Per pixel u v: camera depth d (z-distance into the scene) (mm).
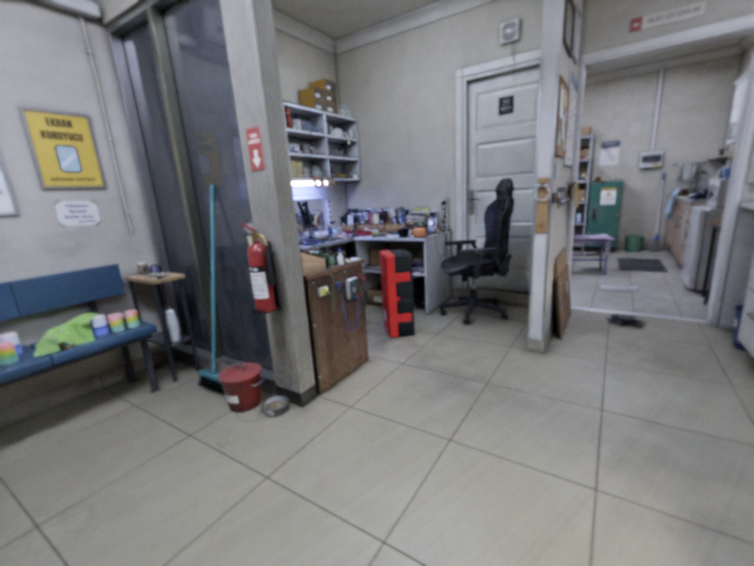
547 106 2204
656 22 2639
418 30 3556
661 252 5808
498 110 3387
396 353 2705
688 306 3329
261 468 1622
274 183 1778
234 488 1519
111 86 2371
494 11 3171
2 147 1985
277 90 1749
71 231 2257
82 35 2230
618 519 1281
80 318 2074
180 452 1764
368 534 1279
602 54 2835
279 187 1806
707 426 1728
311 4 3235
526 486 1440
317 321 2113
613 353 2506
